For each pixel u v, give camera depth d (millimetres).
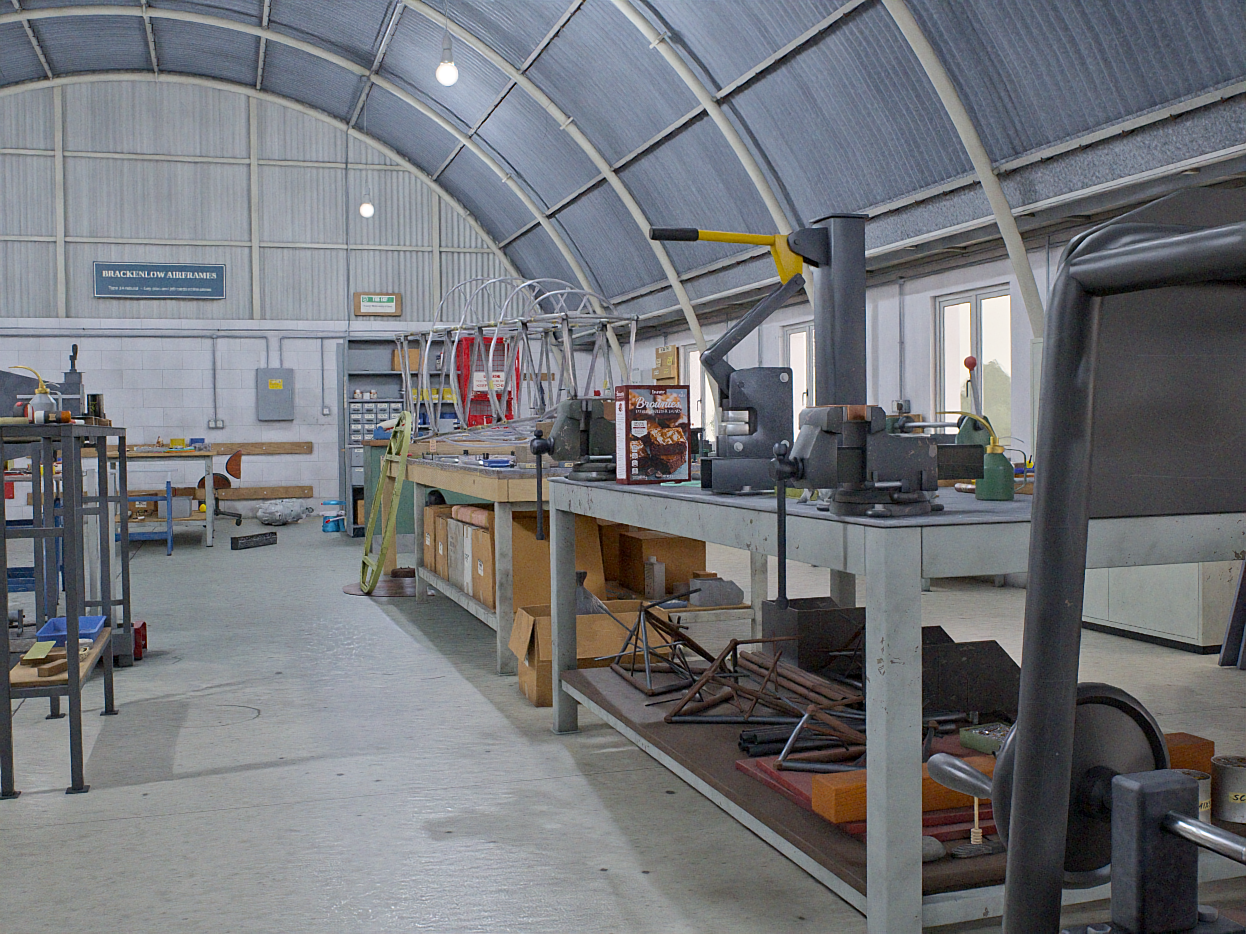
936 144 7171
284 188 15103
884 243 8112
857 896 2181
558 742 3995
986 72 6470
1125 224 497
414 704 4582
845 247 2967
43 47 13319
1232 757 2501
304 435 15141
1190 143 5485
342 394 15261
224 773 3669
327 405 15215
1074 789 657
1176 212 520
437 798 3397
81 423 3960
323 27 12355
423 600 7295
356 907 2615
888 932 2057
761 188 8914
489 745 3968
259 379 14833
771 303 2946
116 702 4668
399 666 5335
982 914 2128
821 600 4314
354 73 13434
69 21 12684
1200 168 5595
